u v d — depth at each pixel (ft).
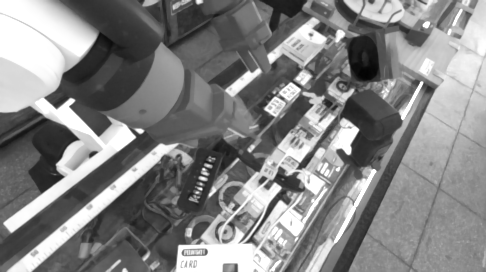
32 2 0.549
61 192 1.699
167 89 0.843
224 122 1.054
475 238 5.459
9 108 0.703
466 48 9.105
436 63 2.892
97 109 0.798
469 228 5.556
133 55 0.698
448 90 7.787
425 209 5.625
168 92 0.849
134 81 0.752
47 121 5.313
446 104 7.455
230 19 1.512
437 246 5.240
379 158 1.997
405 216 5.468
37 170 4.244
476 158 6.591
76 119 2.505
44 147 3.896
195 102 0.949
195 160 1.857
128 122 0.856
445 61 2.938
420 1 3.590
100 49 0.691
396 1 3.215
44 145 3.892
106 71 0.701
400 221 5.392
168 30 6.307
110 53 0.702
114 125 2.979
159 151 1.914
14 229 1.553
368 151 1.879
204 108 0.995
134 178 1.785
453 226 5.522
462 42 9.263
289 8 5.589
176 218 1.678
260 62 1.695
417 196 5.759
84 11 0.574
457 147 6.681
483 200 5.975
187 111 0.939
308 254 1.700
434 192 5.881
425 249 5.170
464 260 5.178
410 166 6.146
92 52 0.680
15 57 0.518
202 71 6.657
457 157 6.510
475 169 6.404
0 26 0.503
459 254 5.226
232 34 1.599
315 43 2.672
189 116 0.972
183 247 1.517
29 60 0.535
